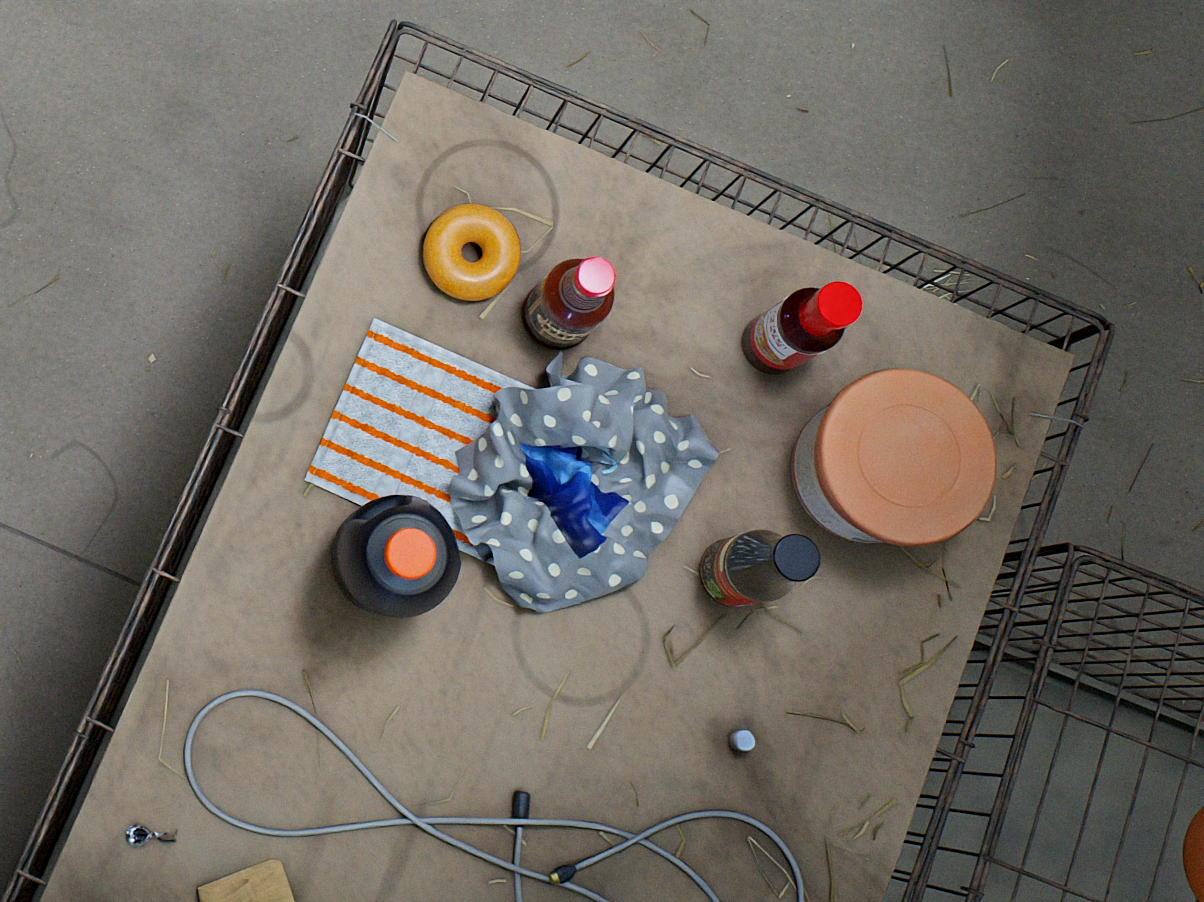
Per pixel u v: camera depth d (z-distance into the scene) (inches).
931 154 120.67
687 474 85.29
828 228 119.71
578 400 83.09
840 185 120.29
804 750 83.14
